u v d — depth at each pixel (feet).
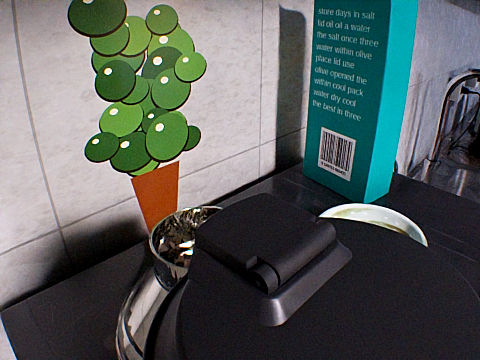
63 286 0.794
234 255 0.225
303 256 0.231
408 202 1.175
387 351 0.182
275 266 0.216
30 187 0.780
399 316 0.205
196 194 1.232
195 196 1.231
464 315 0.203
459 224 1.045
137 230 1.086
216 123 1.189
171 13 0.910
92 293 0.783
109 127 0.897
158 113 1.000
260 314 0.208
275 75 1.330
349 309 0.213
